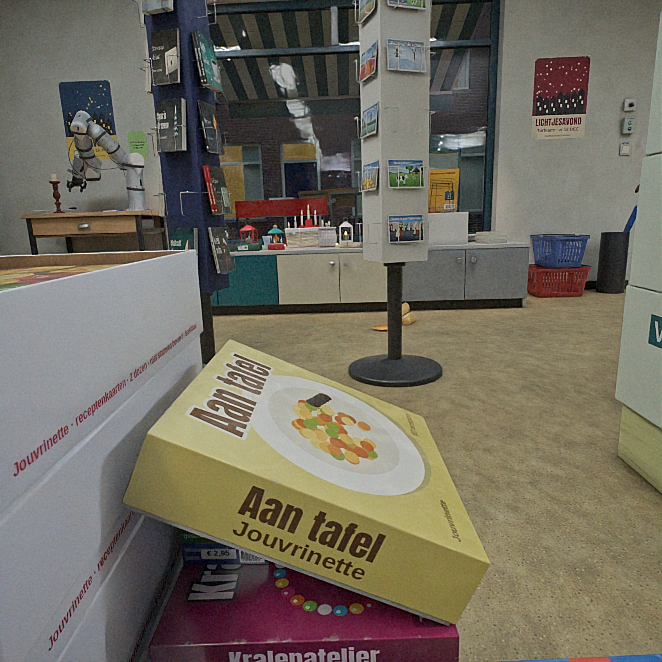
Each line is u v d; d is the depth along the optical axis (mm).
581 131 3758
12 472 193
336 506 272
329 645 287
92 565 253
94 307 265
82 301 253
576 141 3776
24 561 193
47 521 210
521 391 1749
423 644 288
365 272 3274
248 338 2695
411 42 1671
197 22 1735
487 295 3285
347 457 333
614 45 3619
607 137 3763
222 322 3159
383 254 1800
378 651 289
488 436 1401
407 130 1733
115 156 3508
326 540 277
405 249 1825
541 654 702
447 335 2615
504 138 3787
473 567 281
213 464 266
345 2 3723
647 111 3713
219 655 289
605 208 3882
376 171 1758
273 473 275
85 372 253
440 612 288
